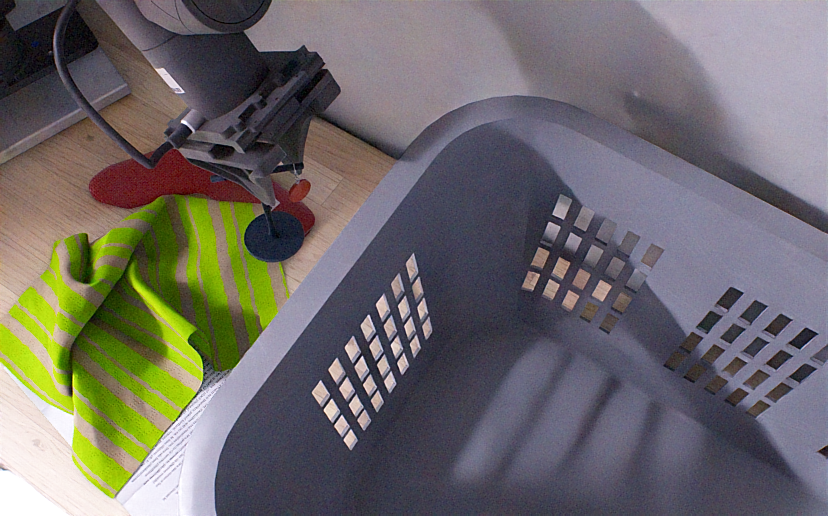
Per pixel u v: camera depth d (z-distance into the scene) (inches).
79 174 30.97
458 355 27.61
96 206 30.35
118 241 27.77
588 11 20.10
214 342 27.90
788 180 20.80
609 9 19.64
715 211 19.37
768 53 17.93
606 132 20.10
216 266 28.41
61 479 25.88
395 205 19.14
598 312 25.20
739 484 25.74
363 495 25.54
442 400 26.92
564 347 27.72
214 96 18.16
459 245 23.77
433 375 27.30
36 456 26.20
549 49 22.09
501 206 23.05
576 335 26.88
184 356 27.32
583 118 20.28
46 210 30.27
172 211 29.86
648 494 25.60
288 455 20.02
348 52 28.28
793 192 21.04
